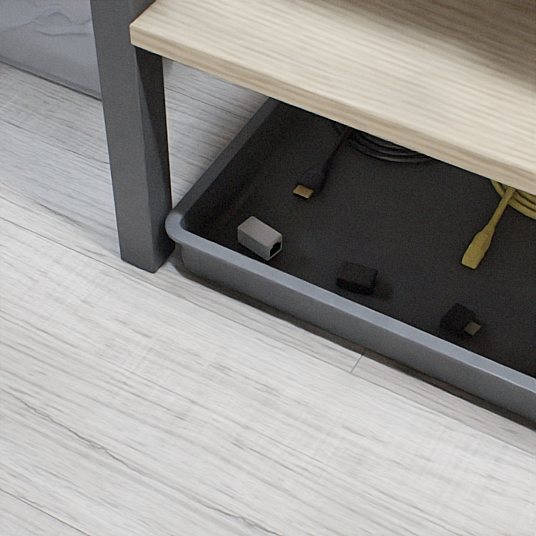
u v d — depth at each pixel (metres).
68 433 0.863
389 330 0.864
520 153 0.706
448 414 0.877
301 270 0.961
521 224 0.997
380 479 0.841
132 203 0.910
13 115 1.080
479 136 0.715
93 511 0.822
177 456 0.851
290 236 0.985
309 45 0.768
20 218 0.998
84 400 0.881
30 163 1.041
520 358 0.907
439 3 0.798
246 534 0.812
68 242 0.982
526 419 0.875
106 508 0.824
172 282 0.955
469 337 0.919
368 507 0.827
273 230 0.963
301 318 0.925
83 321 0.929
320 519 0.820
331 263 0.966
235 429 0.866
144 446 0.856
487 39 0.774
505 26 0.783
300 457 0.852
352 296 0.944
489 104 0.733
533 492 0.836
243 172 1.004
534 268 0.966
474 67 0.756
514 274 0.961
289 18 0.786
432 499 0.832
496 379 0.855
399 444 0.860
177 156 1.049
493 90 0.742
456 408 0.881
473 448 0.859
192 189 0.952
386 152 1.043
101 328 0.925
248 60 0.758
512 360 0.906
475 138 0.714
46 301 0.941
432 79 0.748
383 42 0.771
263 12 0.789
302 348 0.914
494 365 0.844
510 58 0.762
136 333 0.922
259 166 1.029
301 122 1.072
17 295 0.945
